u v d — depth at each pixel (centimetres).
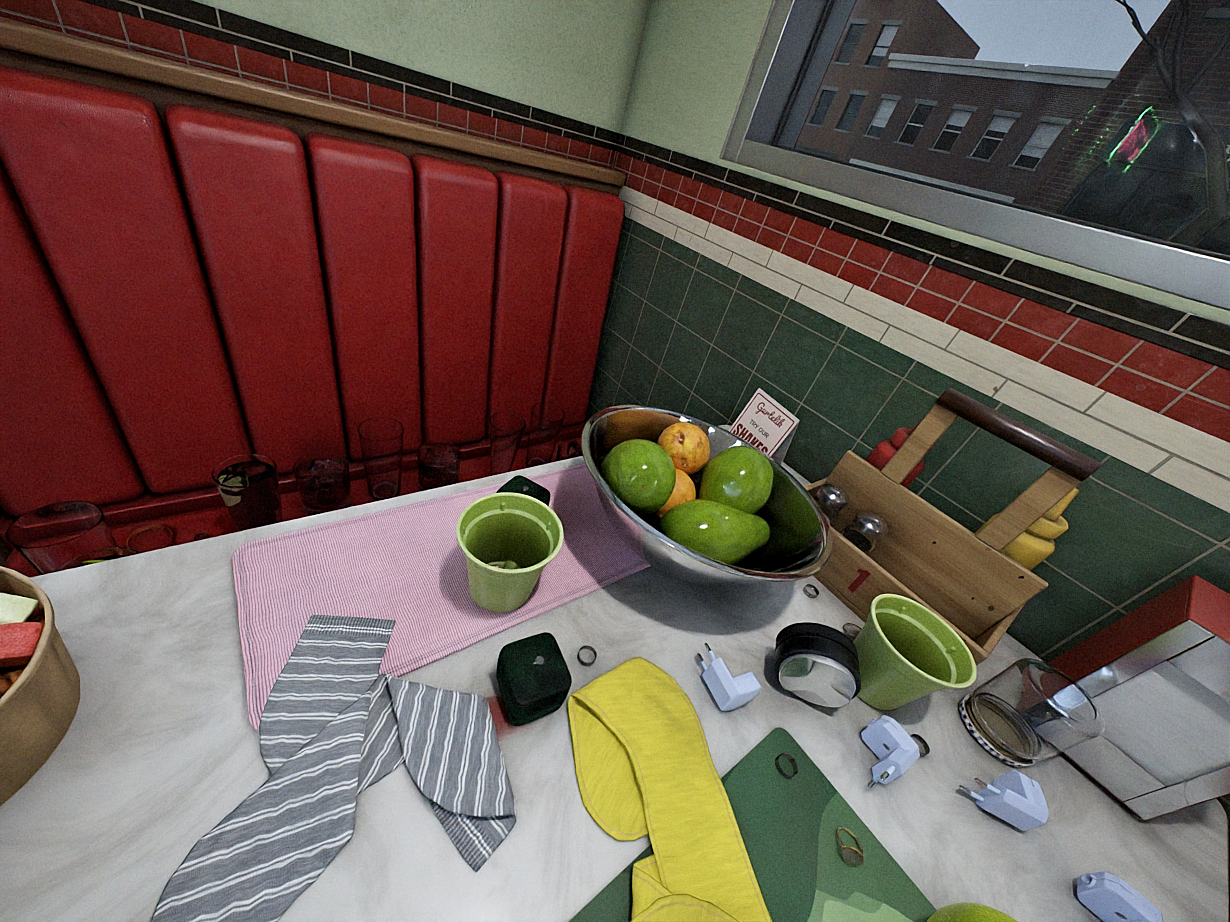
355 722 31.9
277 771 29.5
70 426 63.8
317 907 25.8
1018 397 53.6
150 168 55.6
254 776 29.5
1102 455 49.1
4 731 24.4
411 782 31.2
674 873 30.2
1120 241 46.0
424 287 81.5
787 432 65.7
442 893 27.4
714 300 85.2
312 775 29.5
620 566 50.6
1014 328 52.8
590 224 93.3
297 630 36.8
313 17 63.2
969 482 58.9
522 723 35.2
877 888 32.8
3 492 63.6
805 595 54.7
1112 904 34.2
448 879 27.9
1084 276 47.9
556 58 82.1
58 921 23.4
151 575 37.9
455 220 78.1
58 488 66.6
